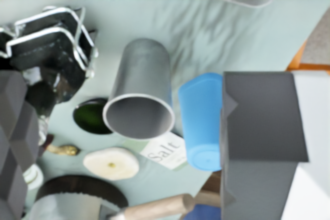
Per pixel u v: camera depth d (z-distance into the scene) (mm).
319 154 56
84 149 696
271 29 514
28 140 76
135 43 528
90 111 608
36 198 748
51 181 741
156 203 613
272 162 56
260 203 63
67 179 732
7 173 69
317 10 492
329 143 57
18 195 71
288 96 63
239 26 514
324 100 62
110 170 712
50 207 704
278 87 64
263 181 59
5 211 69
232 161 57
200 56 549
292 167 57
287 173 58
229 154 57
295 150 57
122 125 518
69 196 710
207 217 1665
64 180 732
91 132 640
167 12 505
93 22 520
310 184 55
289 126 59
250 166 57
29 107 77
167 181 748
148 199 792
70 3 502
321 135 58
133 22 517
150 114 533
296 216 61
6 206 68
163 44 538
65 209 694
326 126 59
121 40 537
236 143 58
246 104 62
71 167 733
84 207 700
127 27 523
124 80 485
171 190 767
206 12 502
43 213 702
